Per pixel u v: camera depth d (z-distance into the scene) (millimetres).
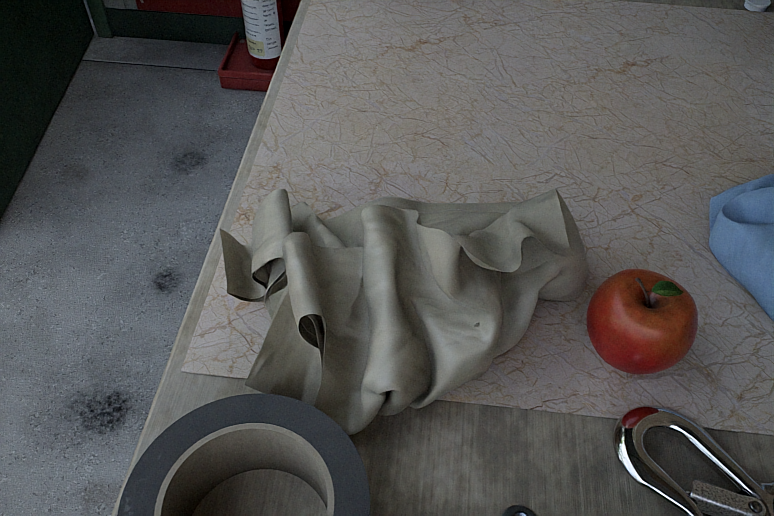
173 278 1614
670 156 552
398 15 680
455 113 582
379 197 516
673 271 475
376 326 377
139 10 2177
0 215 1713
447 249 362
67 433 1359
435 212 470
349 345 402
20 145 1802
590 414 403
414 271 415
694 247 489
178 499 341
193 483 351
